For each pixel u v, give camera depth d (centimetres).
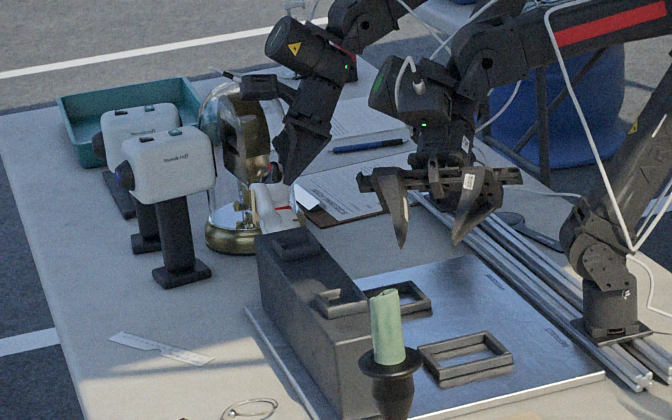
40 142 262.7
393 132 247.9
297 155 187.5
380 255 197.7
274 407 157.0
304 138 187.8
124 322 185.3
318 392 159.9
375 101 150.8
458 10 326.3
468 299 178.8
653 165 154.7
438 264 189.9
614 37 149.4
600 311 160.9
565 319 169.2
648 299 164.7
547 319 174.1
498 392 155.9
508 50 149.0
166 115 200.0
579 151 435.9
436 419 153.5
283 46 188.1
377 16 191.2
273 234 179.2
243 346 175.4
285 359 168.3
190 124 247.0
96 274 201.3
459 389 157.4
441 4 333.5
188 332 180.6
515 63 149.5
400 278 186.9
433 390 157.8
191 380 168.3
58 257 208.7
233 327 180.7
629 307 160.8
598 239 157.0
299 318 162.6
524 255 188.4
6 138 267.1
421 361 128.1
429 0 338.4
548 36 149.0
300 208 217.0
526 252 187.8
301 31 189.1
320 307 156.3
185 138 188.5
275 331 175.7
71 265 205.4
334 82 191.8
